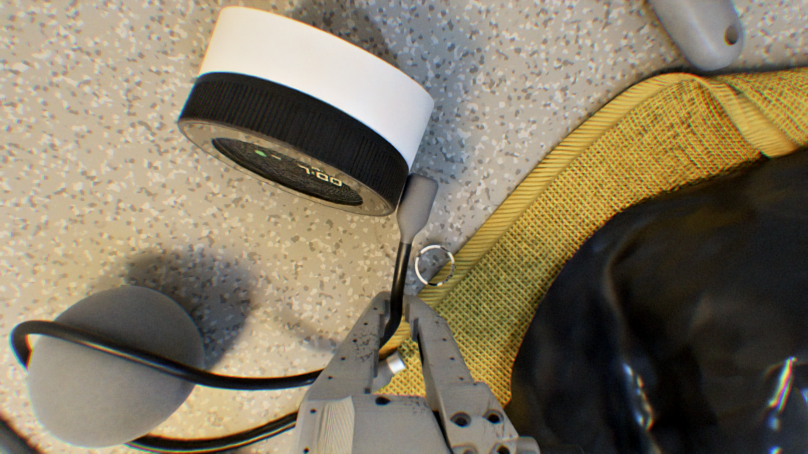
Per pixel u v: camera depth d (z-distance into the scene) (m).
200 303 0.226
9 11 0.208
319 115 0.141
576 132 0.231
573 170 0.234
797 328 0.169
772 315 0.176
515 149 0.233
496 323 0.239
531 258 0.237
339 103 0.143
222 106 0.141
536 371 0.223
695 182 0.241
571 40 0.230
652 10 0.233
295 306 0.230
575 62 0.232
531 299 0.239
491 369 0.241
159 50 0.215
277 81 0.140
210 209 0.223
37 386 0.170
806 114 0.222
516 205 0.234
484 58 0.228
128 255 0.221
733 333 0.183
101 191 0.218
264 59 0.141
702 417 0.198
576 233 0.238
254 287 0.228
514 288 0.238
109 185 0.218
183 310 0.203
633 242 0.228
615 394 0.223
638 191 0.239
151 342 0.178
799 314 0.171
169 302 0.198
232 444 0.228
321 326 0.232
